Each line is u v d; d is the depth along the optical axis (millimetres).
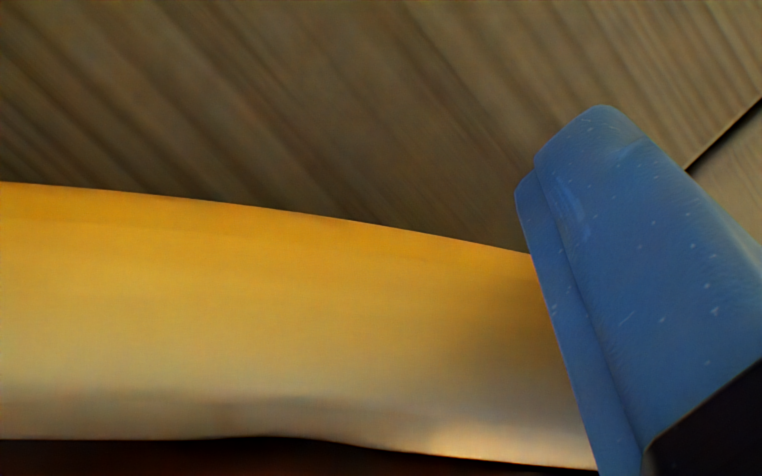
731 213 144
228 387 80
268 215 96
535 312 95
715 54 133
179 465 89
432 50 119
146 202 90
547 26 123
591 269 62
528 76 125
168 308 80
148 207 89
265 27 112
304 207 121
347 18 114
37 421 77
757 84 137
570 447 95
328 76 116
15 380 72
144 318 78
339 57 116
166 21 108
